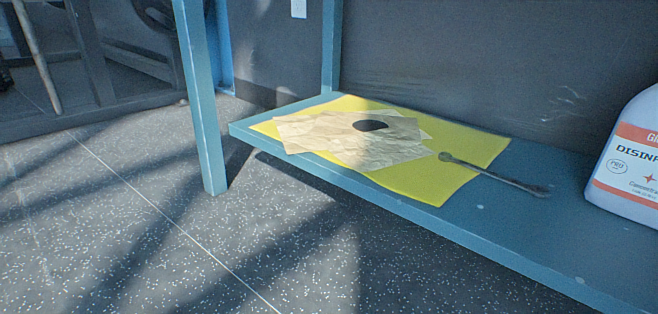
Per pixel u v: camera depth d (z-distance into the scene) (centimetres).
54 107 123.8
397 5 96.5
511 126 88.1
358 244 76.8
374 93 112.1
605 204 57.6
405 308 62.2
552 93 79.7
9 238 75.0
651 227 53.9
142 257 71.3
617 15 67.8
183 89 156.5
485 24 83.7
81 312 59.4
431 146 78.0
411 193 60.6
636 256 48.4
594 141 77.7
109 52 193.6
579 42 73.2
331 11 102.3
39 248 72.6
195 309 60.7
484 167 70.0
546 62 78.3
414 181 64.2
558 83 78.2
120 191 92.2
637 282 44.2
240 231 79.4
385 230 81.3
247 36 143.8
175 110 147.2
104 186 94.1
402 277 68.7
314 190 95.6
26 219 80.8
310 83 129.5
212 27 166.1
